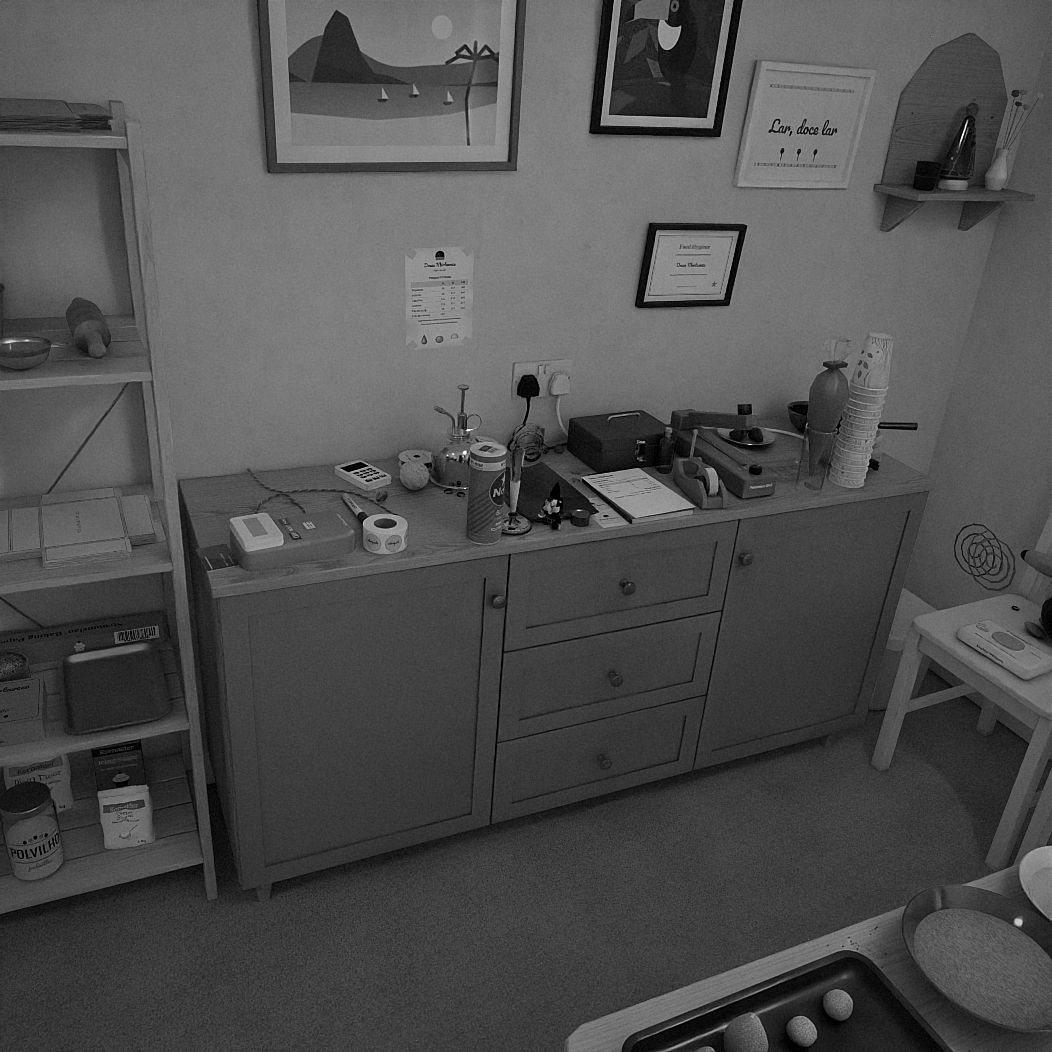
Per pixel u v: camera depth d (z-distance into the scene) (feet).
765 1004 3.396
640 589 6.645
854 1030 3.342
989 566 9.030
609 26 6.283
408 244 6.460
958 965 3.509
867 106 7.327
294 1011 5.985
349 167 6.035
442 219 6.479
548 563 6.199
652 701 7.163
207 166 5.764
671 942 6.638
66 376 4.850
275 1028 5.876
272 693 5.800
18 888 6.179
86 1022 5.827
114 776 6.864
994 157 8.163
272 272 6.182
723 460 6.995
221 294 6.114
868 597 7.679
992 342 8.693
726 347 7.894
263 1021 5.912
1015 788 7.142
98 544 5.535
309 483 6.560
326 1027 5.905
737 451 7.169
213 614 5.676
